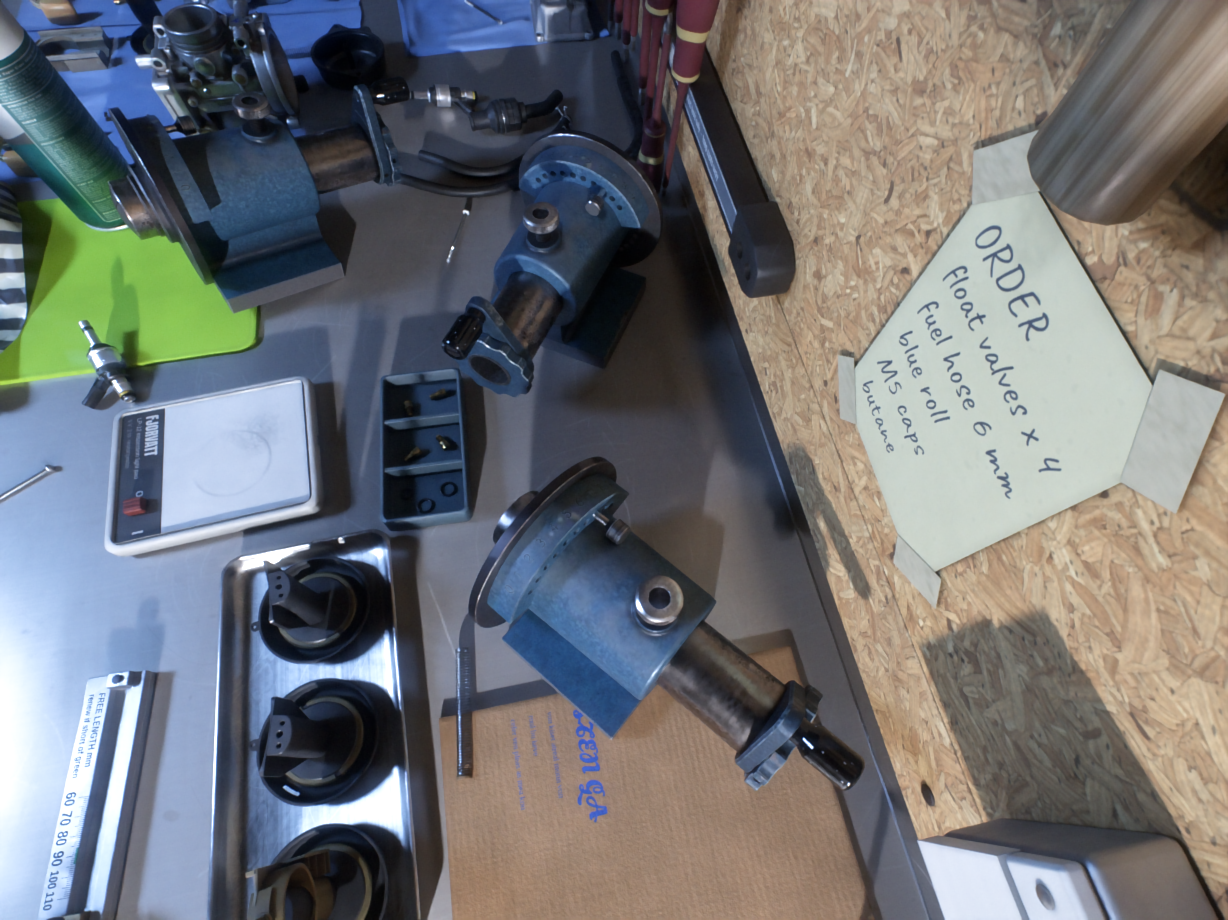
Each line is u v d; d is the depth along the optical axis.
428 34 0.726
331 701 0.409
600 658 0.352
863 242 0.298
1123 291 0.175
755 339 0.458
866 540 0.343
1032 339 0.207
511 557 0.343
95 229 0.579
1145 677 0.189
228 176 0.479
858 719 0.425
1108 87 0.127
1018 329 0.212
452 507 0.477
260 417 0.491
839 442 0.355
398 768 0.398
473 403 0.521
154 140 0.447
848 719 0.425
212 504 0.459
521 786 0.397
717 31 0.435
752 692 0.337
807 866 0.384
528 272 0.465
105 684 0.409
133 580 0.449
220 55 0.580
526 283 0.460
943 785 0.308
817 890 0.379
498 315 0.417
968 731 0.280
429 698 0.422
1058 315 0.195
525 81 0.701
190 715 0.413
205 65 0.575
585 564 0.352
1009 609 0.241
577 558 0.353
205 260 0.526
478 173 0.627
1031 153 0.149
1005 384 0.222
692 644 0.348
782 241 0.370
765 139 0.387
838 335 0.336
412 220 0.606
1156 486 0.173
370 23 0.736
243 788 0.392
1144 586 0.184
